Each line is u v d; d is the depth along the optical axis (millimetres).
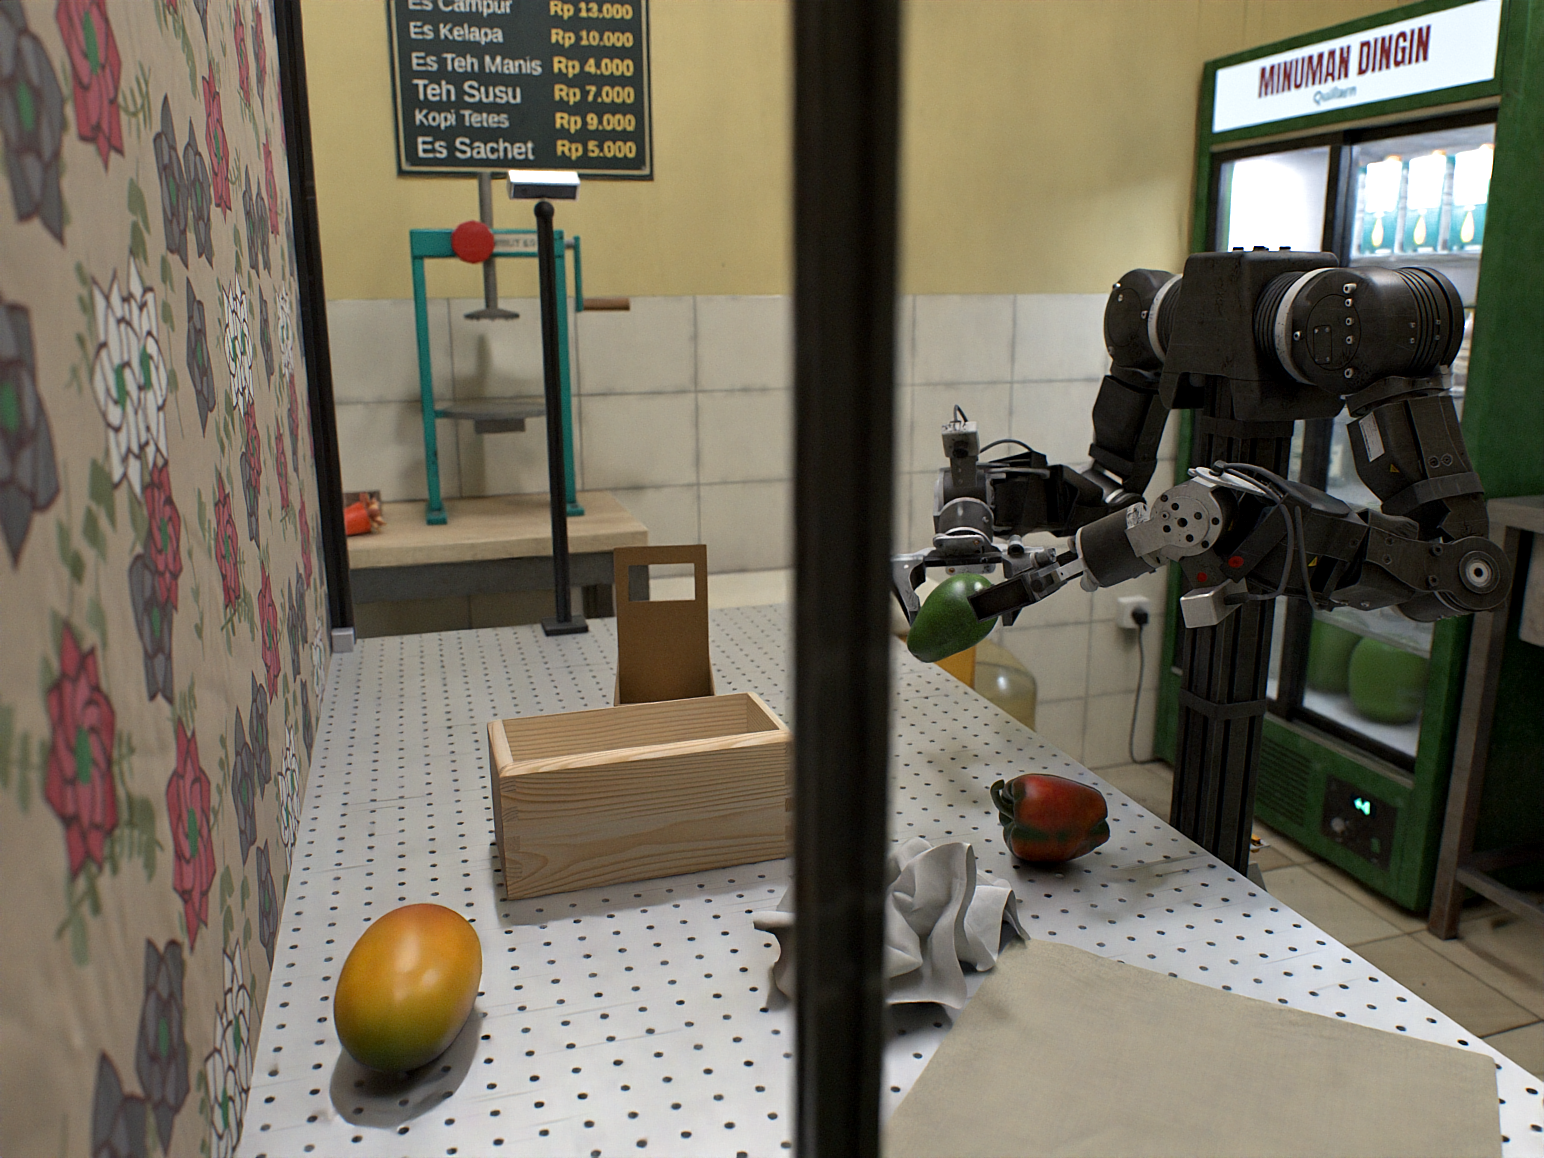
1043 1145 634
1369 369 933
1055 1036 729
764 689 1385
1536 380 2016
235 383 864
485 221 2074
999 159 2555
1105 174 2638
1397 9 2092
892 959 765
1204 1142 634
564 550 1604
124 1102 430
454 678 1431
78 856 404
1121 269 2705
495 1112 668
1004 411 2698
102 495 474
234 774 729
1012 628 2838
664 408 2461
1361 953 2145
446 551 1949
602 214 2334
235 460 837
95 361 478
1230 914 873
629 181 2334
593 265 2351
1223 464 914
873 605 264
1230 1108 661
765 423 2534
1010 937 846
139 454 544
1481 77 1938
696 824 937
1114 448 1318
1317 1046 715
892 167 242
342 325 2237
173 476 617
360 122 2165
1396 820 2252
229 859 687
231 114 941
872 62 237
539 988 787
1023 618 2841
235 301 894
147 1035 471
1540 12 1845
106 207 513
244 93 1035
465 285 2287
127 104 567
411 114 2182
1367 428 953
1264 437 1109
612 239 2350
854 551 264
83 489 447
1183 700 1217
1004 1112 661
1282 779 2557
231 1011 651
